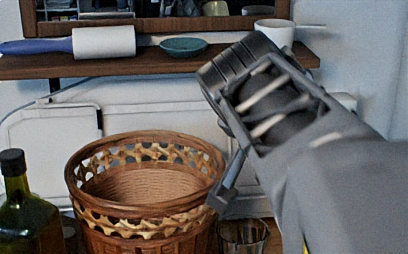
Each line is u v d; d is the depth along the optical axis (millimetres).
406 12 973
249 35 445
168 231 728
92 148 871
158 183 951
